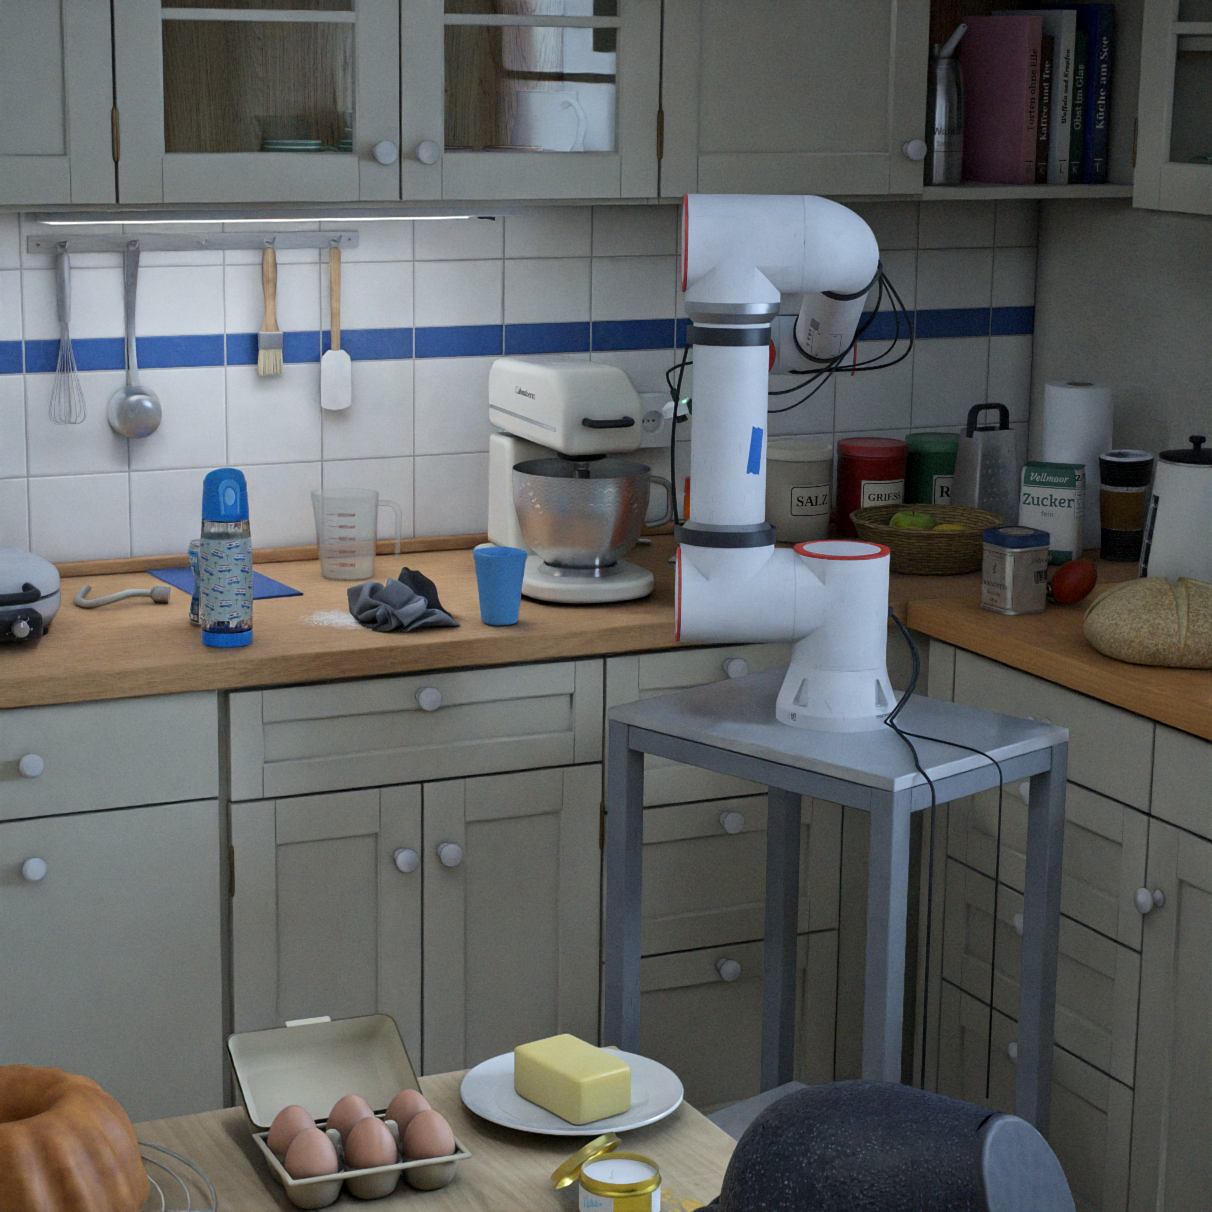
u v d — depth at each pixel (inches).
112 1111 82.21
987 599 148.83
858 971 156.63
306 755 138.38
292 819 138.45
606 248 165.49
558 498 147.31
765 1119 71.03
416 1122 85.48
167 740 134.67
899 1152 68.34
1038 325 179.74
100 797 133.74
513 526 155.74
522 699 143.14
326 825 139.34
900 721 128.74
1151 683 132.13
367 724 139.52
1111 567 161.72
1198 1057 131.75
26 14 135.50
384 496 162.33
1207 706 127.65
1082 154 168.23
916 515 162.94
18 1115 82.77
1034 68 164.94
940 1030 152.92
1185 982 132.22
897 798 118.92
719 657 147.57
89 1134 79.90
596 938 147.65
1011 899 145.23
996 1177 67.88
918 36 157.50
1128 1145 137.19
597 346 166.50
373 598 143.25
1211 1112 131.16
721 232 122.94
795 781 122.82
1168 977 132.99
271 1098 89.68
